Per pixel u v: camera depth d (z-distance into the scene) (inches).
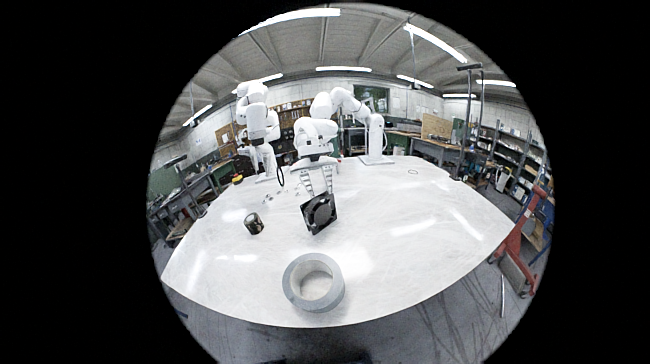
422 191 19.39
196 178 38.02
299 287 8.17
